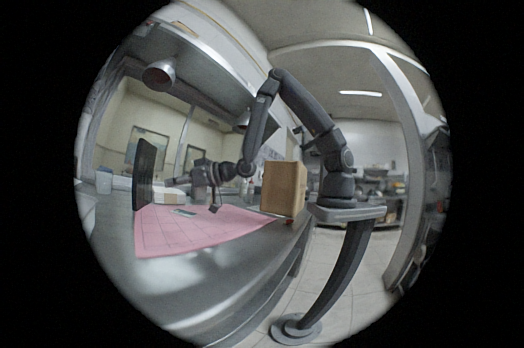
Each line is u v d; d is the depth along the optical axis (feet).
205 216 1.109
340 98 7.259
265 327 0.750
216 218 1.127
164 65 0.642
